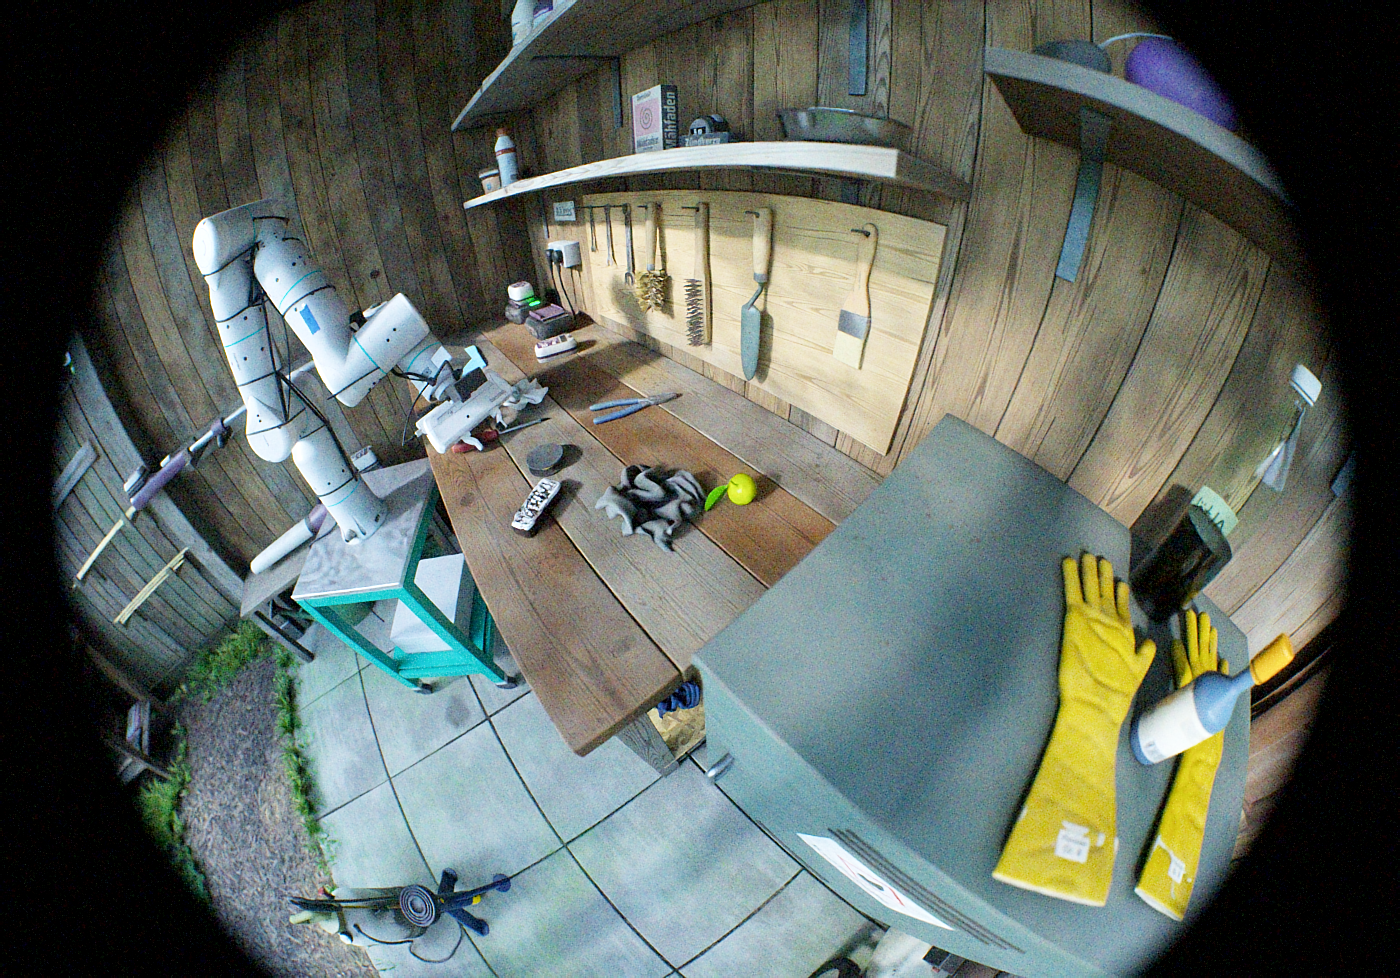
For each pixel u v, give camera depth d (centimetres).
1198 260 13.8
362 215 79.2
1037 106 14.1
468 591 113.8
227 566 79.7
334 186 66.0
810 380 64.5
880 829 17.0
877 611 28.3
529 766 96.7
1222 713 8.0
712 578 50.5
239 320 32.7
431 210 95.7
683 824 86.8
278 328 75.7
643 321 94.1
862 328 50.0
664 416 77.3
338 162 62.0
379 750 90.7
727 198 56.1
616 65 52.8
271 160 43.4
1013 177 26.5
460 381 59.8
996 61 11.3
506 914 60.6
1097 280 25.2
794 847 57.7
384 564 70.7
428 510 87.0
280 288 34.9
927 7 18.2
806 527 56.4
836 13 25.4
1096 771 14.4
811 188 46.8
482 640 105.7
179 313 41.3
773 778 31.5
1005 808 15.9
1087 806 12.8
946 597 28.6
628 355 98.4
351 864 56.7
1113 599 24.2
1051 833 12.4
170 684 62.9
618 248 86.1
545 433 74.4
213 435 61.4
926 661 24.8
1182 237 14.3
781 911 66.3
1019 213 28.5
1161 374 23.1
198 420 61.0
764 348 68.9
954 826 16.0
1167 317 19.9
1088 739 16.3
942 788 18.0
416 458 141.2
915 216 38.5
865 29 24.7
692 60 43.7
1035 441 40.4
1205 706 9.5
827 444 70.3
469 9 52.0
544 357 97.1
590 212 85.7
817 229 48.2
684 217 65.5
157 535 58.6
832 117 25.0
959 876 13.4
